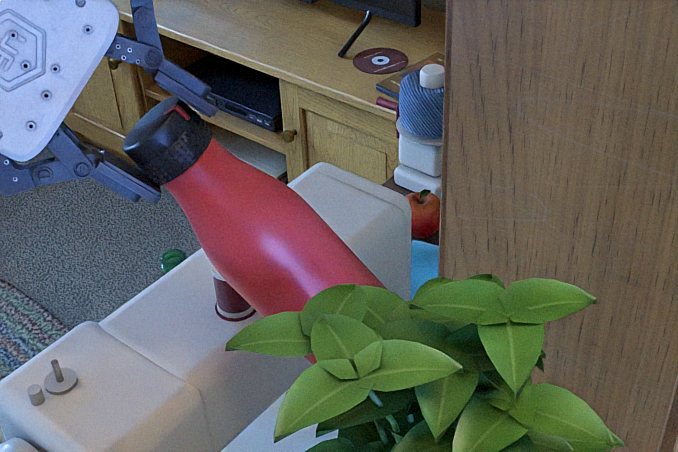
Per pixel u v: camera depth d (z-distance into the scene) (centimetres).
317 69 203.8
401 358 29.9
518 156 40.4
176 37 221.8
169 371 68.8
